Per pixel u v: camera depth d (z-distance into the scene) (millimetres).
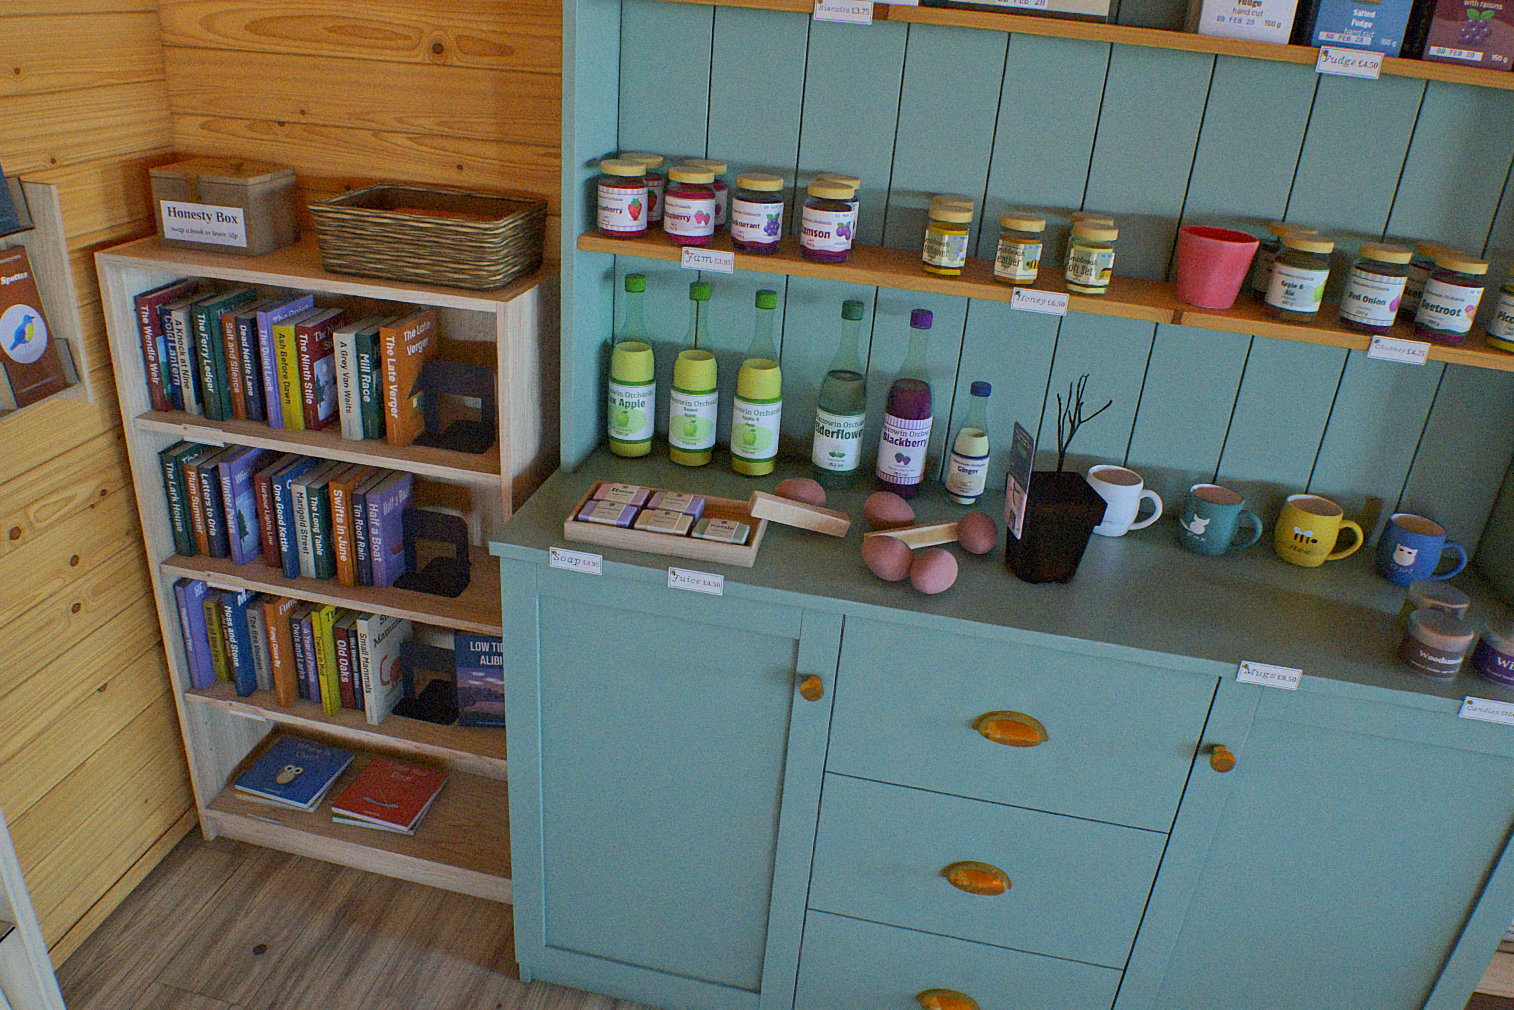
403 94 1751
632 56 1639
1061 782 1509
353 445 1750
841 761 1569
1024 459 1469
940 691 1487
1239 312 1484
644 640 1560
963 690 1479
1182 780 1470
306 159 1830
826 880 1668
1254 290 1539
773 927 1731
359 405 1753
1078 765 1493
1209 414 1688
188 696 2027
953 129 1592
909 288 1524
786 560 1534
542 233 1731
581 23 1471
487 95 1725
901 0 1380
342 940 1985
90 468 1796
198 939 1954
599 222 1589
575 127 1515
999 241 1492
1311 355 1620
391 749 2324
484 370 1751
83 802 1888
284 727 2364
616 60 1635
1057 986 1666
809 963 1748
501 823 2177
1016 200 1616
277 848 2174
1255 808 1475
